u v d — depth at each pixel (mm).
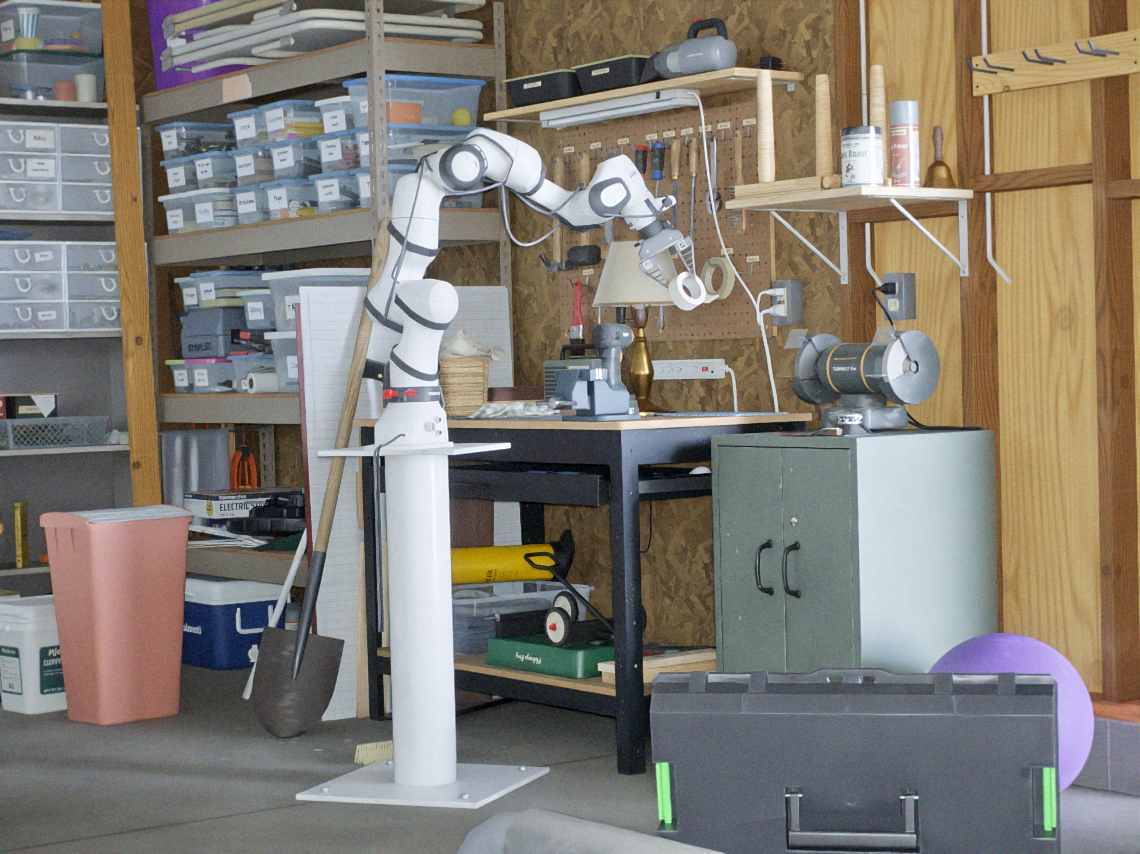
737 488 5233
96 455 7828
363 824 4792
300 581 6832
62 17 7748
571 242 6423
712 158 5836
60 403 7746
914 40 5443
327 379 6262
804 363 5376
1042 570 5182
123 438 7613
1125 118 4915
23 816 4968
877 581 4946
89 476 7813
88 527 6147
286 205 6869
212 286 7299
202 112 7727
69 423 7468
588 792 5084
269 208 6977
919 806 2975
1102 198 4886
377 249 6339
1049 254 5126
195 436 7700
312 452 6230
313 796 5067
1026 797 2941
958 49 5211
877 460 4942
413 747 5142
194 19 6892
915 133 5091
